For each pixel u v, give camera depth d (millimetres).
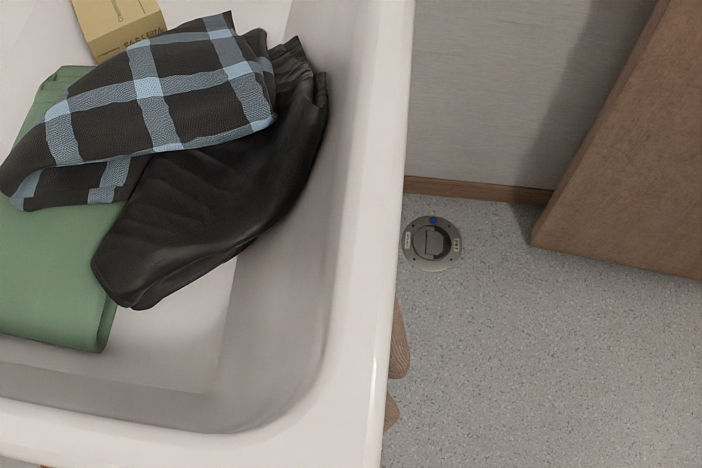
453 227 1169
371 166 256
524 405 1026
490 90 904
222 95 371
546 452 991
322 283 259
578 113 925
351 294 232
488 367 1056
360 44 298
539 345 1072
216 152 371
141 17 408
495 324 1089
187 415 319
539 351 1067
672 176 842
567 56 814
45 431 208
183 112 362
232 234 343
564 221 1032
